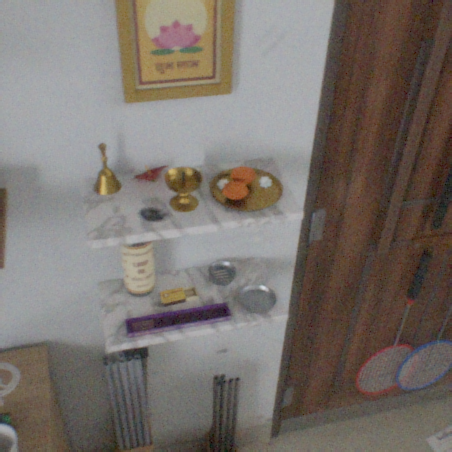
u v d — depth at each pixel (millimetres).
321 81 1154
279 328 1649
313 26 1073
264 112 1168
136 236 1033
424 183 1416
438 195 1456
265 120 1181
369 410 2105
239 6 1014
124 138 1126
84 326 1442
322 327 1699
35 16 940
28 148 1089
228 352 1662
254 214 1088
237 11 1019
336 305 1647
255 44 1068
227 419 1708
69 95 1041
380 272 1599
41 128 1069
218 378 1592
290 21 1056
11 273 1274
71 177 1153
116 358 1402
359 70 1161
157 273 1382
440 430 2101
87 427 1728
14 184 1131
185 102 1109
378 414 2144
